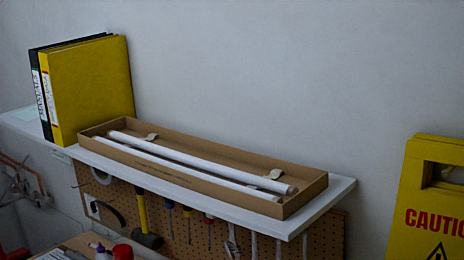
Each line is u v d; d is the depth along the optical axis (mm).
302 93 1185
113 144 1311
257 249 1276
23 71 1963
